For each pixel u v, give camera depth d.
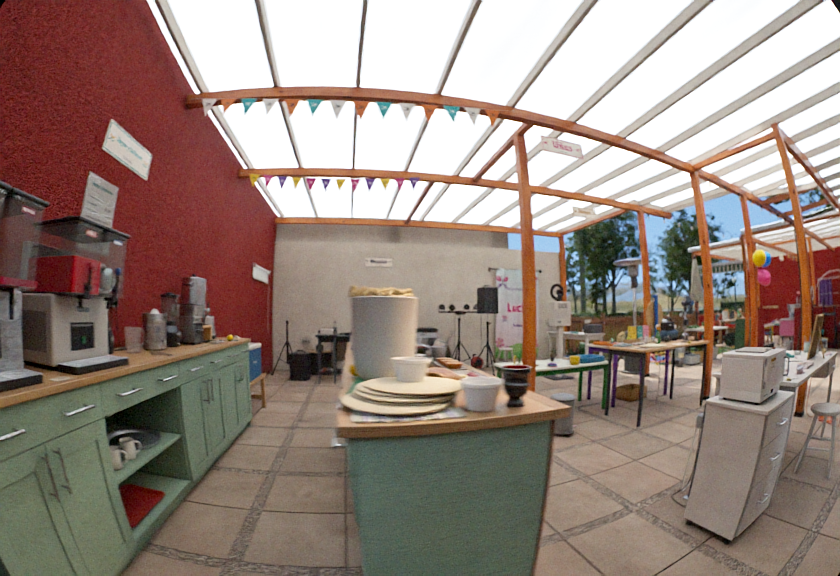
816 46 0.843
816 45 0.834
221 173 3.450
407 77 2.628
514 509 0.822
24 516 0.344
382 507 0.756
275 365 6.011
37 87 0.659
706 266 3.329
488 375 1.392
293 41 2.066
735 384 1.112
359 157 4.260
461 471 0.800
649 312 3.909
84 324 0.998
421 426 0.768
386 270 7.015
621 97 2.602
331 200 5.967
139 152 1.759
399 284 7.049
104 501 0.778
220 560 1.082
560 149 2.971
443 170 4.720
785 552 0.566
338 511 1.711
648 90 2.399
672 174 3.821
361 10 1.746
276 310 6.540
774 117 1.998
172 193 2.365
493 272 7.461
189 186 2.677
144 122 1.737
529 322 3.136
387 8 1.838
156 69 1.684
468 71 2.535
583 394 4.398
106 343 1.162
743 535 0.860
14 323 0.576
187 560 1.004
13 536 0.260
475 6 1.716
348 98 2.595
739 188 3.680
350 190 5.495
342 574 1.155
